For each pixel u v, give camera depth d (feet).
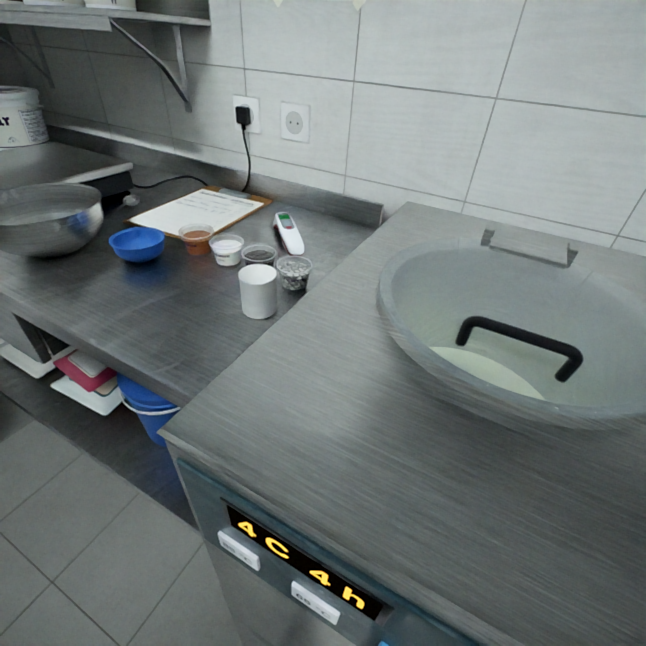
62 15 2.319
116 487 4.041
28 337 2.244
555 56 1.988
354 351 1.316
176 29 2.960
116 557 3.506
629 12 1.777
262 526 0.952
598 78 1.953
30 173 2.640
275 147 3.116
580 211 2.313
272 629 1.788
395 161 2.700
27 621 3.085
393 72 2.399
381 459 0.978
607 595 0.758
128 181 3.115
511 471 0.974
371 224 2.962
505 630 0.702
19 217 2.398
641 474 0.990
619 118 1.997
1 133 3.551
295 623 1.466
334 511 0.862
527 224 2.500
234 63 2.891
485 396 1.152
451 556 0.800
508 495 0.920
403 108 2.485
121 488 4.036
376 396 1.153
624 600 0.753
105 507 3.865
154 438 3.698
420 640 0.857
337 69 2.553
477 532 0.844
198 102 3.245
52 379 4.378
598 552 0.825
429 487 0.924
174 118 3.469
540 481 0.956
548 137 2.192
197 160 3.494
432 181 2.649
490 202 2.538
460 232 2.247
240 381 1.168
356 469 0.951
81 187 2.461
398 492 0.909
